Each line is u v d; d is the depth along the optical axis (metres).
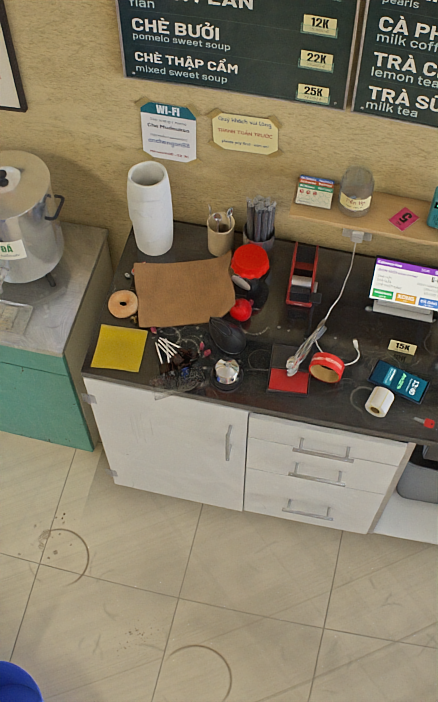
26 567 2.946
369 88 1.931
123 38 1.968
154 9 1.871
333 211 2.217
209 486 2.810
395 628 2.816
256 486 2.716
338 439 2.296
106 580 2.924
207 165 2.328
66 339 2.479
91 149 2.375
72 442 3.063
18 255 2.366
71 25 1.986
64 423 2.930
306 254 2.451
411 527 2.889
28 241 2.333
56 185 2.552
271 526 3.016
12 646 2.801
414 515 2.911
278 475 2.599
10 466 3.142
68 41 2.035
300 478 2.584
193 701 2.705
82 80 2.145
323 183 2.219
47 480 3.114
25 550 2.978
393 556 2.948
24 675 2.569
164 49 1.973
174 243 2.520
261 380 2.289
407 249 2.430
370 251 2.480
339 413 2.236
